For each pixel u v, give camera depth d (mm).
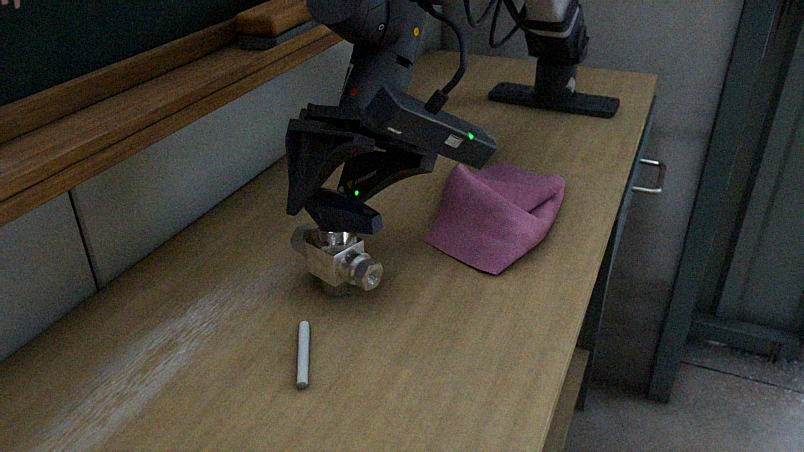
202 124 743
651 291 1482
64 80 549
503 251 663
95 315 612
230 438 487
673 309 1458
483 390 527
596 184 828
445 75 1195
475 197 690
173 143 705
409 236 726
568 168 867
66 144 501
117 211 651
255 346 574
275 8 718
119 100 581
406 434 490
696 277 1400
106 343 578
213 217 764
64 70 547
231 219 760
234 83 620
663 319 1504
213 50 701
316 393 526
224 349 571
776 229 1612
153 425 499
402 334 586
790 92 1439
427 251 700
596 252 696
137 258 690
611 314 1553
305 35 717
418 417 504
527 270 669
